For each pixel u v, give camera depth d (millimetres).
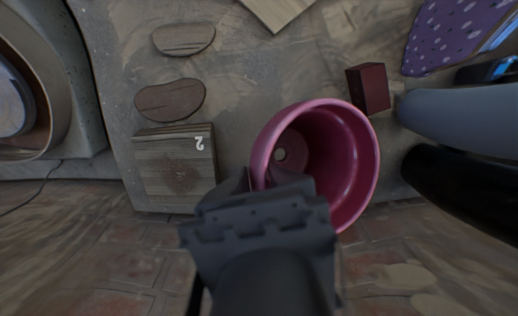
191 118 338
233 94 318
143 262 325
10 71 313
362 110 279
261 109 327
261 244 89
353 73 262
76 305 248
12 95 324
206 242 93
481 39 189
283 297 57
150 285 278
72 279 285
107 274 290
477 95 189
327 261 88
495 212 206
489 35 185
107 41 279
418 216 365
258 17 253
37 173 619
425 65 230
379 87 249
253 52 288
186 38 269
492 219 208
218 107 328
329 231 85
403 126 300
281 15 249
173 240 384
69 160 582
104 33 273
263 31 272
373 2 239
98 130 477
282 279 67
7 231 408
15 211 478
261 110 327
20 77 321
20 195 568
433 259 271
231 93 317
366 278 261
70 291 267
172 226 429
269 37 276
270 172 142
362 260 296
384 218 377
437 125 213
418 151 313
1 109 338
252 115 332
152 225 431
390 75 283
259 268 75
